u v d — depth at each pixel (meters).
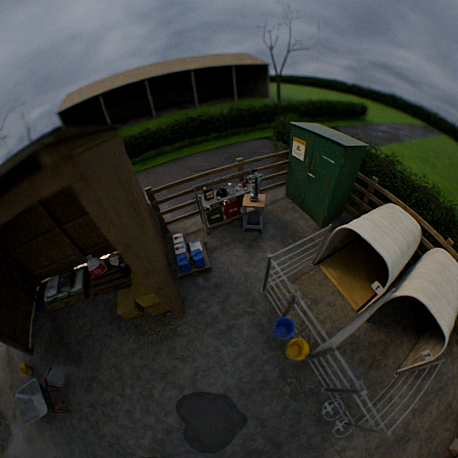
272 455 1.105
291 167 3.902
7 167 0.475
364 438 0.885
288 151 3.917
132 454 1.094
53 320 2.645
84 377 1.930
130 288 2.878
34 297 2.858
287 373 1.939
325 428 1.238
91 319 2.713
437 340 1.067
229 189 3.746
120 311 2.571
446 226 1.861
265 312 2.634
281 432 1.349
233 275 3.182
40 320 2.609
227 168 3.625
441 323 0.883
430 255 1.707
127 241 1.407
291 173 3.989
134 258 1.555
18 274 2.688
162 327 2.610
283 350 2.180
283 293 2.815
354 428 1.082
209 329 2.543
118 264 3.067
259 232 3.826
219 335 2.462
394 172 2.689
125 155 2.489
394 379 1.322
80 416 1.397
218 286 3.061
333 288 2.712
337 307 2.469
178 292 3.047
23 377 1.569
